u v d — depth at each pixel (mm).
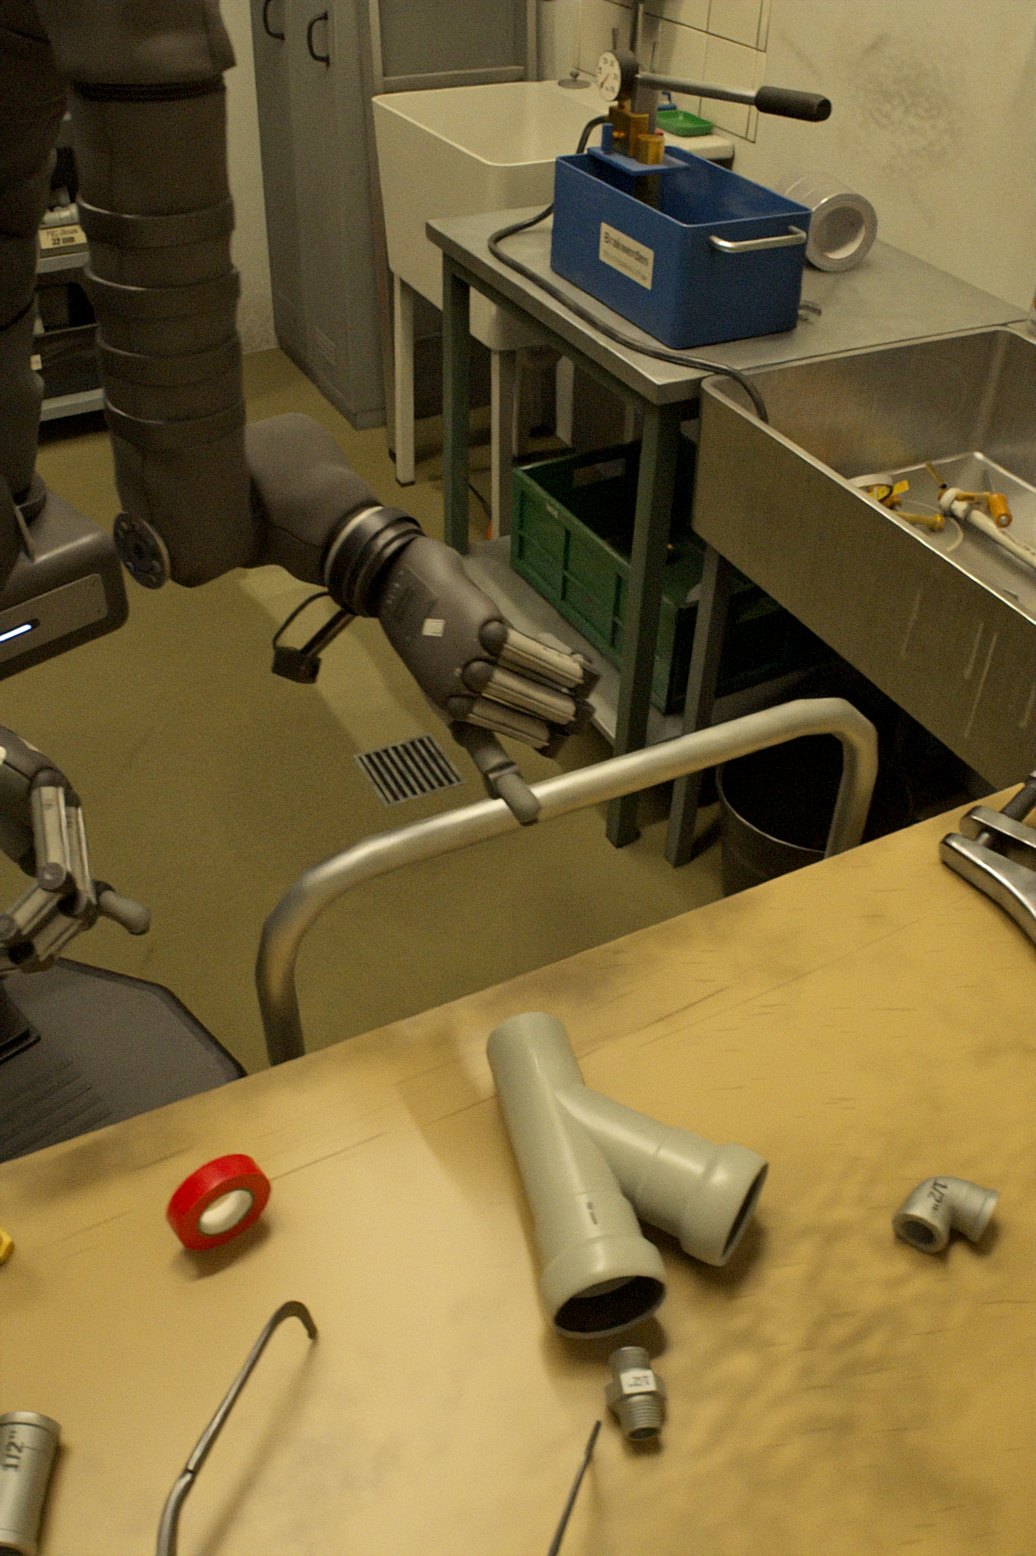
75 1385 632
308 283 3230
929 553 1294
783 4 2074
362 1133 755
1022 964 866
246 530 723
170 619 2578
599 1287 676
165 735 2299
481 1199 723
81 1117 1390
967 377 1784
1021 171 1756
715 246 1559
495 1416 628
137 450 667
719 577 1731
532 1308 674
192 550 703
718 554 1706
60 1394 627
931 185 1914
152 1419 620
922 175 1924
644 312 1679
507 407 2441
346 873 774
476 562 2386
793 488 1466
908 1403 635
